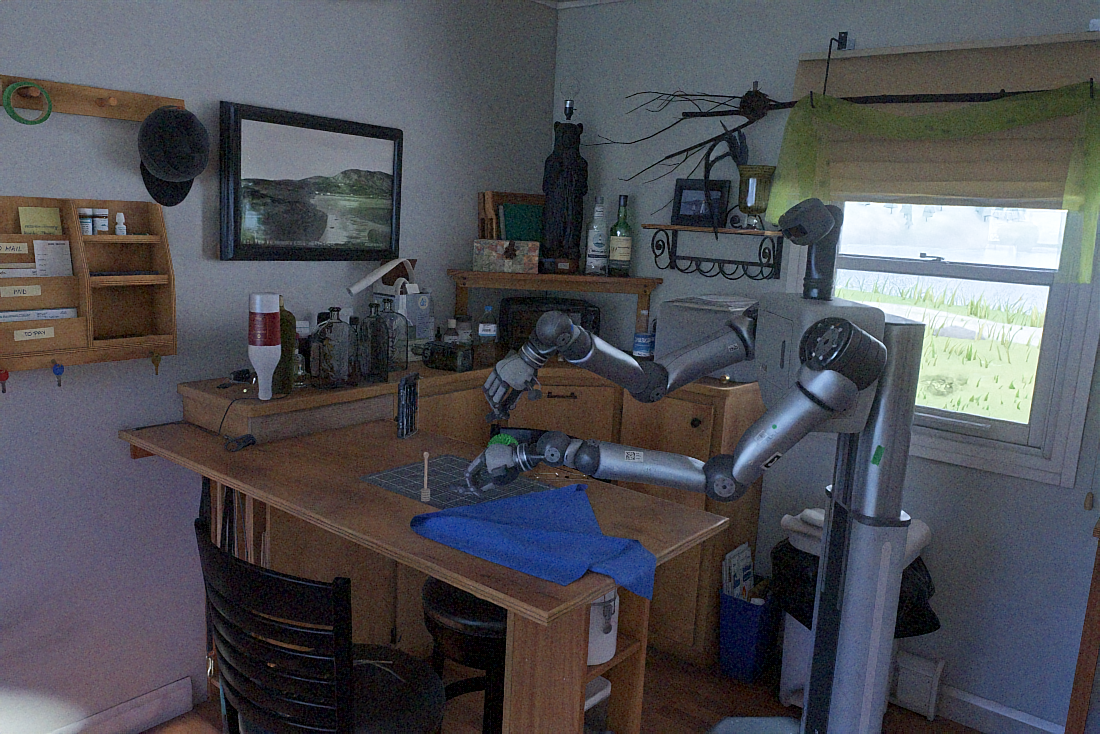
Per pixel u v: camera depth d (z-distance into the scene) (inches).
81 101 82.29
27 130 79.70
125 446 91.53
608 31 129.62
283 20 98.33
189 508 98.48
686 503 112.82
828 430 70.44
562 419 117.19
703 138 121.61
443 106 119.37
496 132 128.39
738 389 109.88
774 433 65.33
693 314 124.78
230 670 59.42
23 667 86.80
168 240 91.75
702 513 74.47
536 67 133.11
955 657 107.56
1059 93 89.72
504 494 76.42
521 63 130.34
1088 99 90.27
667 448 113.75
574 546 64.94
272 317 87.00
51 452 85.73
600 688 68.30
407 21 112.22
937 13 100.72
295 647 96.05
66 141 82.44
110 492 91.02
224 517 83.19
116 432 90.54
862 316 67.15
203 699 103.81
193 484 98.41
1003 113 95.15
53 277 80.56
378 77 109.96
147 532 94.95
